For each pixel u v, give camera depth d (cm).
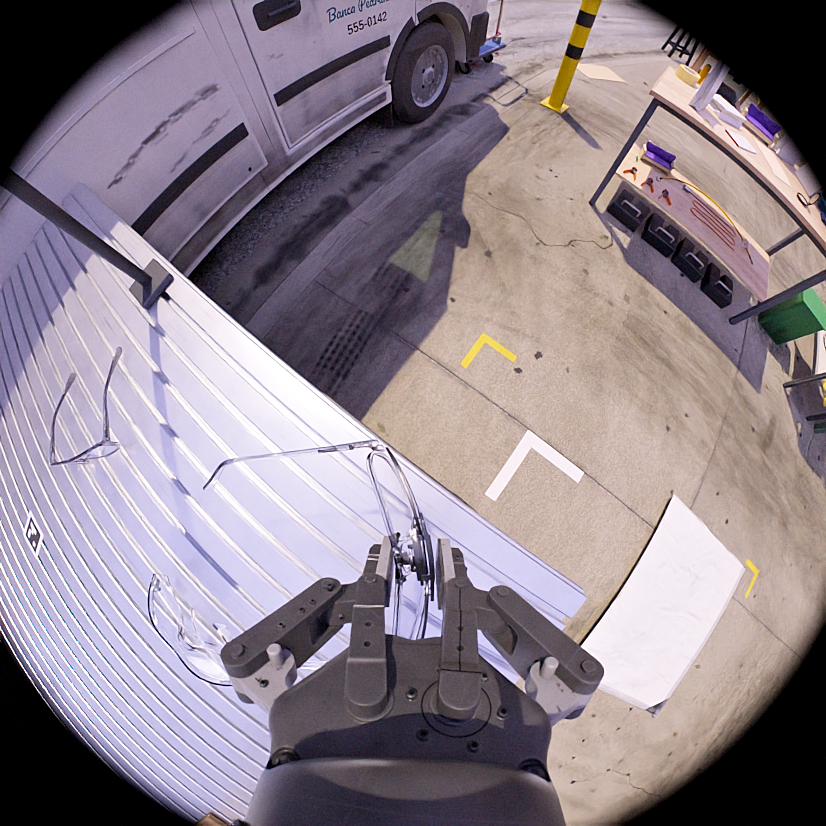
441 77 126.3
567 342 122.5
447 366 121.6
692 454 112.8
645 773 81.5
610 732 90.2
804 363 118.7
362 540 27.9
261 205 139.2
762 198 144.2
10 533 27.6
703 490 109.7
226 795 21.1
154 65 37.2
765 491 107.3
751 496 107.5
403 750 5.2
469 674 7.0
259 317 127.3
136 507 29.3
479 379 120.5
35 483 29.1
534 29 186.3
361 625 9.1
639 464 113.1
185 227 81.2
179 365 31.3
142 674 24.6
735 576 100.6
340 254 131.6
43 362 32.5
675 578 101.5
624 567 106.0
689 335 122.5
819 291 128.8
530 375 120.4
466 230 132.6
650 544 102.9
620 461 113.7
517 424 117.3
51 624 25.2
